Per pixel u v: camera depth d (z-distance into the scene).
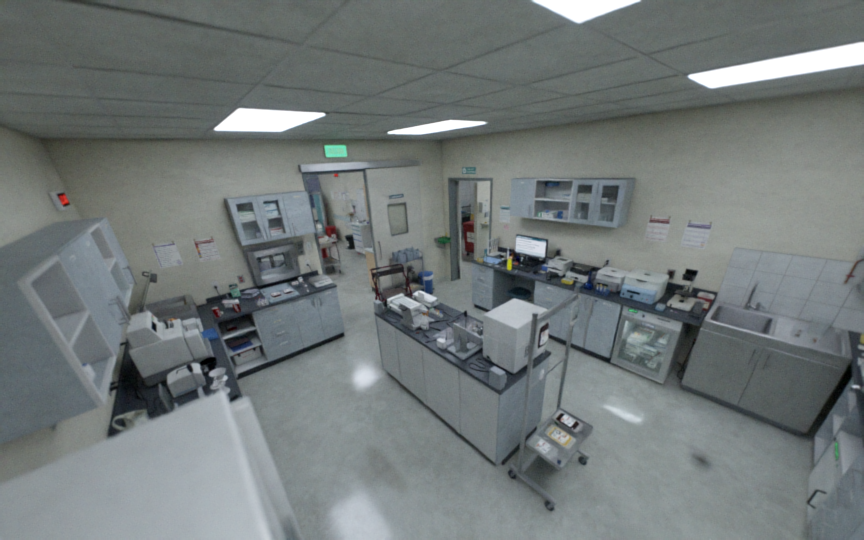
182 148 3.352
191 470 0.554
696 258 3.302
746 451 2.605
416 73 1.348
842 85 2.195
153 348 2.330
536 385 2.560
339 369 3.928
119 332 1.703
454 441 2.839
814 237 2.642
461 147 5.315
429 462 2.653
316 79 1.362
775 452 2.584
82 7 0.684
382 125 3.075
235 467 0.555
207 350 2.668
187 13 0.749
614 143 3.562
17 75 1.107
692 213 3.215
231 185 3.732
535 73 1.448
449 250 6.377
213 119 2.216
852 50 1.301
